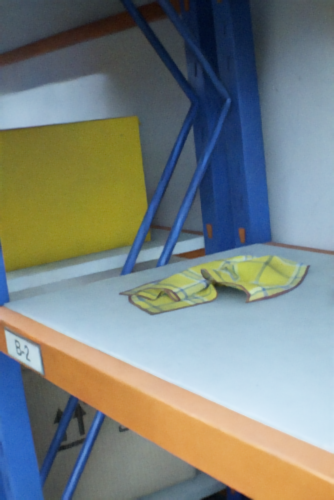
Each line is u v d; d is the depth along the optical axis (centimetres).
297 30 101.0
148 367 61.7
